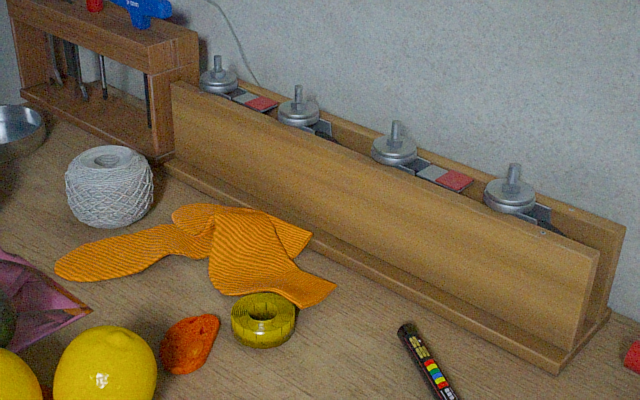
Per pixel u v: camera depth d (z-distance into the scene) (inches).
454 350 23.01
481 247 23.05
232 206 29.69
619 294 24.72
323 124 27.92
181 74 31.66
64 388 18.49
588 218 22.48
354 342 23.23
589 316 23.45
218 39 33.47
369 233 26.07
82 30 32.67
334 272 26.29
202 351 22.37
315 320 24.07
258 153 28.51
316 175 26.81
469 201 23.18
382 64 27.88
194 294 25.08
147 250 26.75
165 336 22.91
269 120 27.86
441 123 27.05
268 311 23.97
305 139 26.60
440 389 20.79
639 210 23.25
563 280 21.52
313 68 30.26
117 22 32.39
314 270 26.37
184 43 31.22
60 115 36.34
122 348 18.78
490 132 25.82
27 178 31.45
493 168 26.25
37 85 38.67
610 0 21.61
